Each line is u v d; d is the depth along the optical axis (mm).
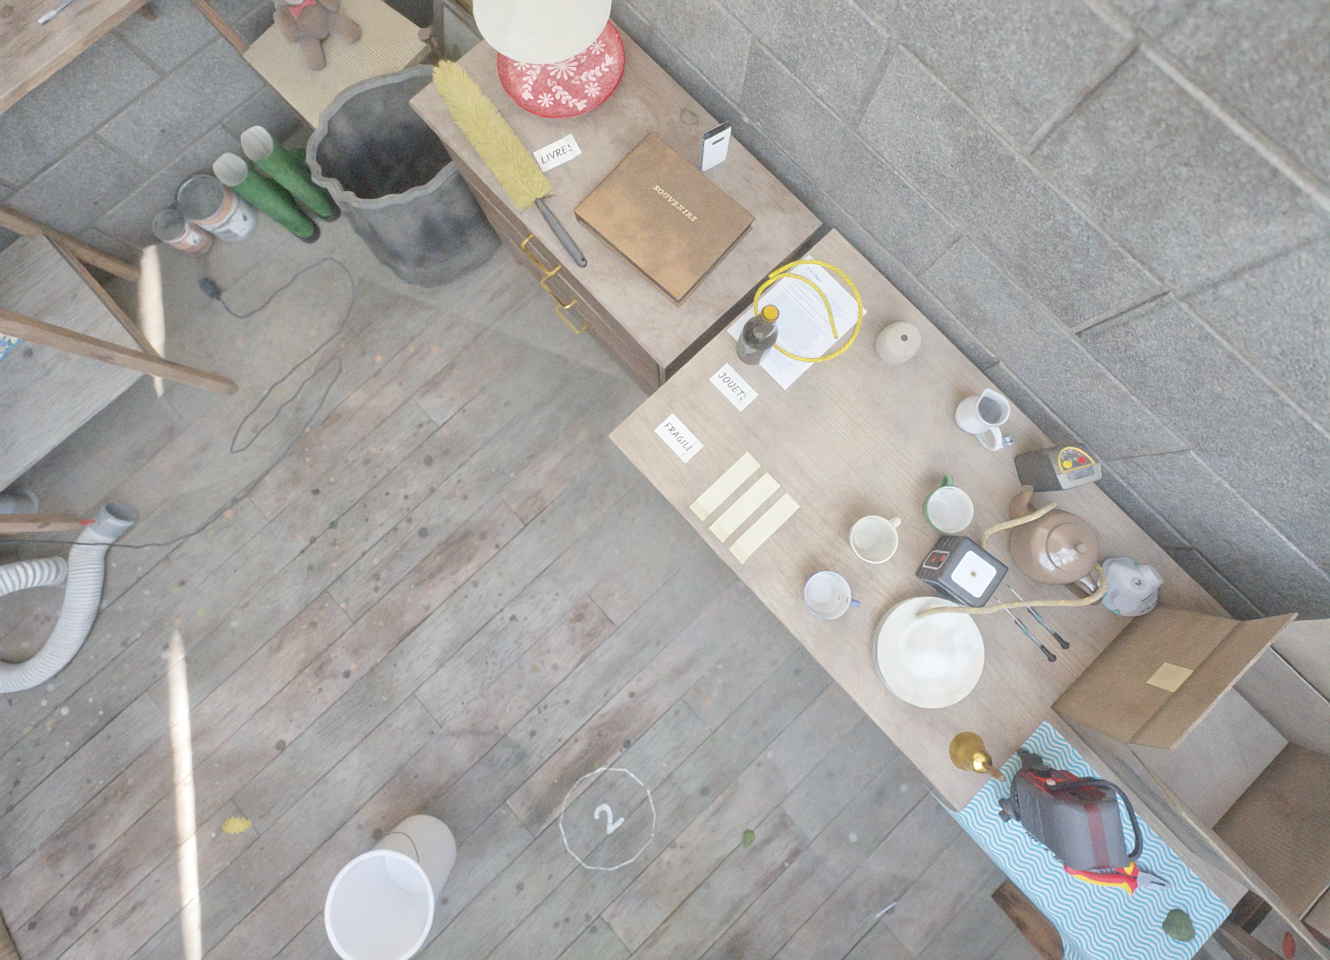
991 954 1778
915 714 1141
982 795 1121
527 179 1198
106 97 1654
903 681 1122
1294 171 605
